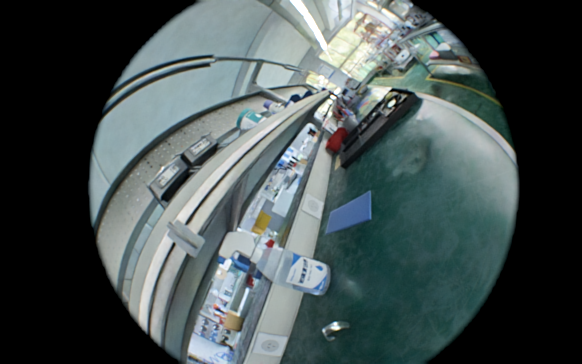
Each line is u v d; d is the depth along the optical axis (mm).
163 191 160
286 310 262
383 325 95
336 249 325
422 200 173
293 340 186
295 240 408
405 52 1350
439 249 103
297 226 441
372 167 376
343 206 414
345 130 776
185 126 504
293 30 1962
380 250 206
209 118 629
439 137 167
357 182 415
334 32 2929
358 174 435
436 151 171
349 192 429
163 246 86
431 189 162
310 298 276
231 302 1496
